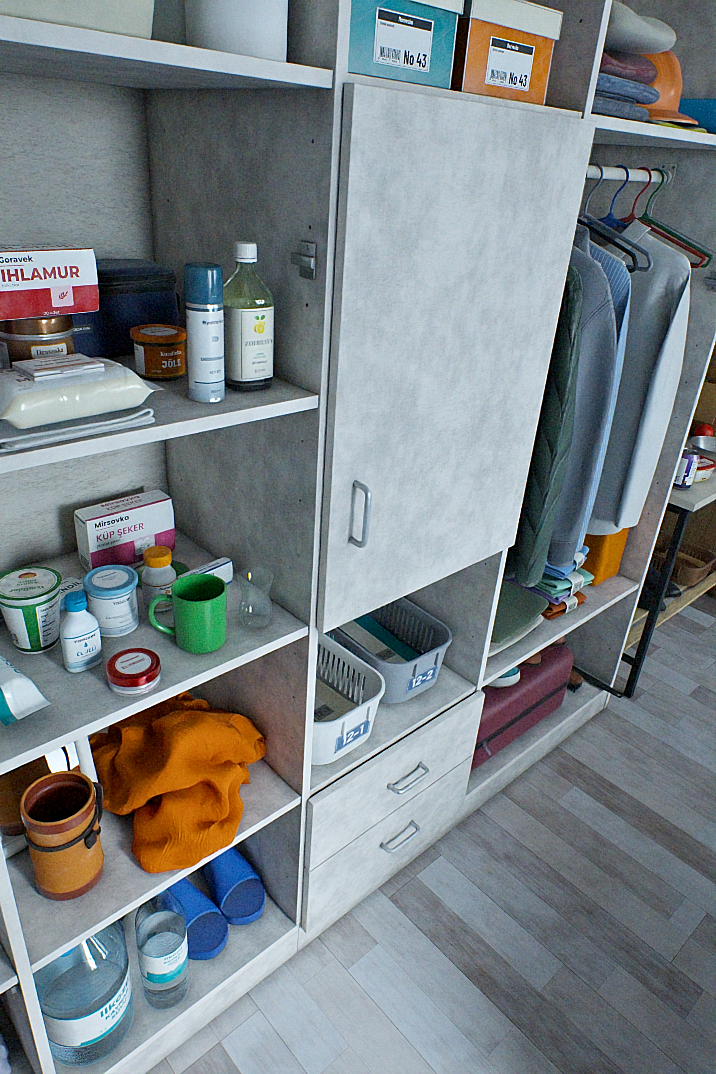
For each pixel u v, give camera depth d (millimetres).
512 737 2024
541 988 1562
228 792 1282
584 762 2165
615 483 1840
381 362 1021
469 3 945
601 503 1877
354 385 1003
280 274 988
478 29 971
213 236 1079
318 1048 1427
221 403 936
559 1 1122
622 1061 1445
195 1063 1389
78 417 776
